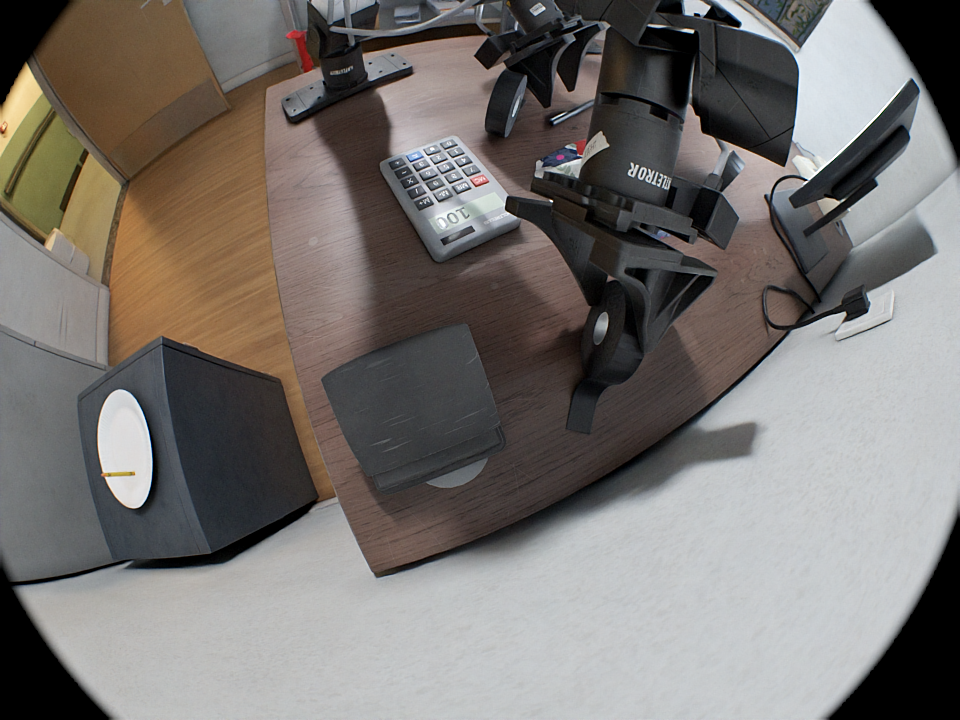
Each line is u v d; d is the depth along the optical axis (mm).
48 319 494
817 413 136
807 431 131
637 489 229
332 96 351
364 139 348
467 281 308
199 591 235
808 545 61
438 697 81
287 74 1384
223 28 908
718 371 307
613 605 111
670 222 155
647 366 301
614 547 164
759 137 92
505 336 298
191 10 634
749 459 160
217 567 350
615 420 285
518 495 263
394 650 126
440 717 68
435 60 406
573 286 316
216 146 1210
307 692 84
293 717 60
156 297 988
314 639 144
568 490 267
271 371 970
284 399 934
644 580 118
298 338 282
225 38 983
